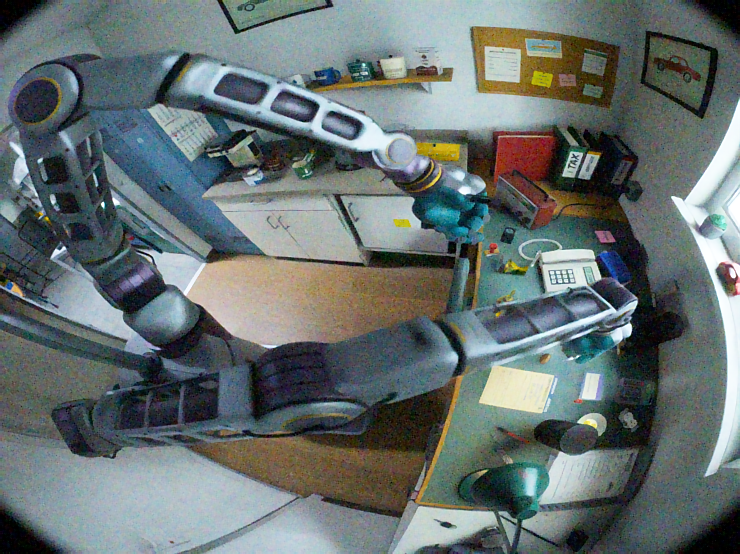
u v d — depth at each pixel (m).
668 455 0.319
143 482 0.641
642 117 0.657
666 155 0.595
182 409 0.248
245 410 0.227
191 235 2.078
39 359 0.887
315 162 1.233
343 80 0.922
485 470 0.546
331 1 0.575
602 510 0.324
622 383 0.599
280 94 0.248
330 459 1.205
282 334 1.753
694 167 0.462
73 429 0.226
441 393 1.355
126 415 0.248
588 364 0.681
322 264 2.045
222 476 1.057
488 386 0.719
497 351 0.255
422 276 1.828
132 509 0.383
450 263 1.847
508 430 0.623
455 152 1.085
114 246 0.347
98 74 0.116
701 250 0.457
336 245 1.696
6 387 0.584
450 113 1.144
